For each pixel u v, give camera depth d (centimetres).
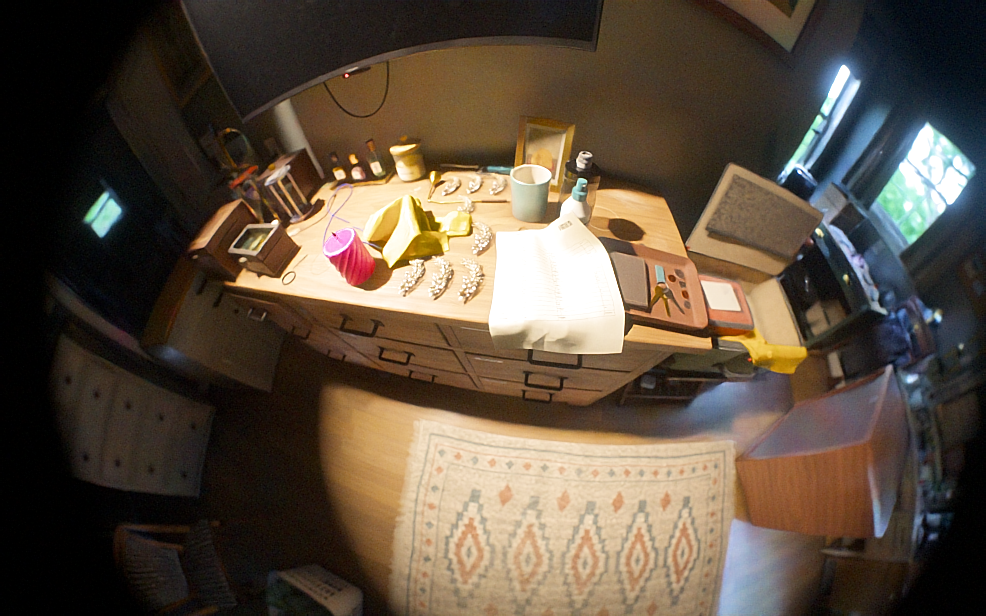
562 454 101.1
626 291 39.3
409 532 79.9
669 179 59.0
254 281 43.1
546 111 49.9
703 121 41.5
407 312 39.6
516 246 43.7
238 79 20.2
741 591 49.8
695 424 105.2
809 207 39.0
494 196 54.9
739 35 20.0
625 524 82.8
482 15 22.6
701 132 44.1
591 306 37.1
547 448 102.5
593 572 71.6
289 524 70.0
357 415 106.4
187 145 36.8
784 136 33.9
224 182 49.8
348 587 56.2
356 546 72.4
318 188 62.9
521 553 77.8
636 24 27.2
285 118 45.7
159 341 38.0
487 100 48.7
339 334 69.3
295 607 31.9
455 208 52.7
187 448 55.3
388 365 94.9
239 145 47.7
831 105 63.6
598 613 59.4
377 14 19.9
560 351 40.4
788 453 60.7
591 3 19.1
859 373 72.0
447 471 96.1
